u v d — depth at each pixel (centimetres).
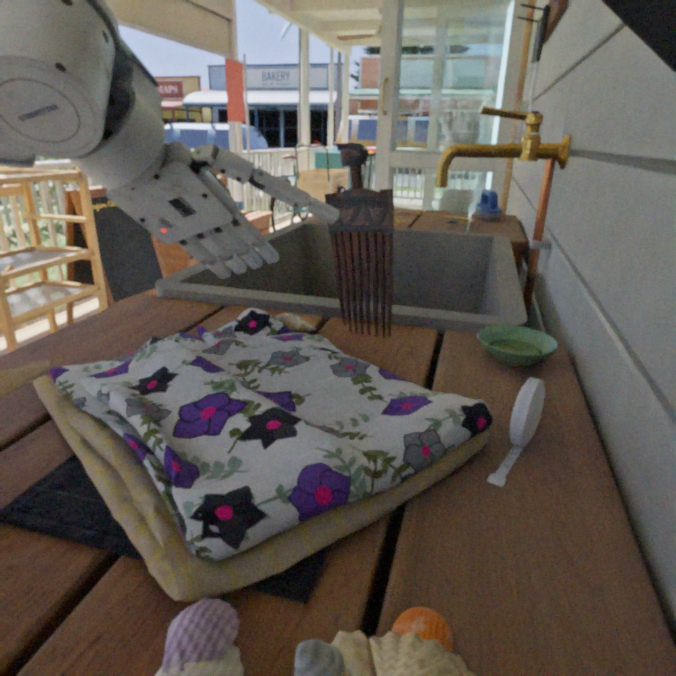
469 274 121.4
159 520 27.6
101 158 35.3
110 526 29.6
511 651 23.4
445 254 121.4
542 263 93.7
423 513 31.9
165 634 23.8
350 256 57.5
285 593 25.7
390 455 32.1
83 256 261.1
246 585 25.3
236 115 451.9
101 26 33.4
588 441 40.0
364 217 54.8
